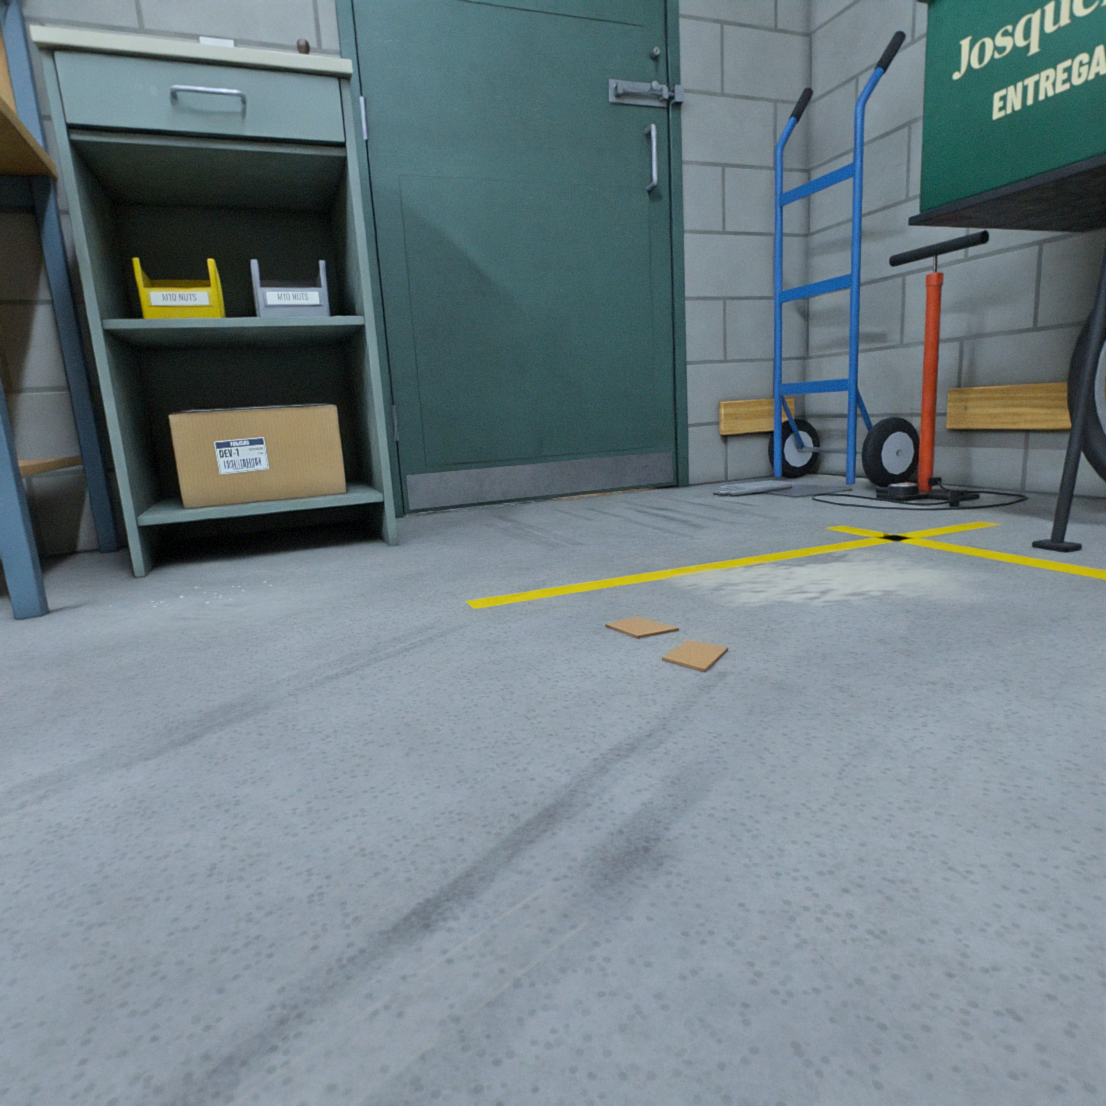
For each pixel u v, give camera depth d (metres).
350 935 0.404
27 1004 0.369
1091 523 1.399
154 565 1.570
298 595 1.211
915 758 0.558
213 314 1.494
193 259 1.761
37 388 1.715
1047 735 0.581
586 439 2.253
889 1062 0.308
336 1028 0.343
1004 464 1.873
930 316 1.776
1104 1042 0.311
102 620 1.129
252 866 0.473
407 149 1.927
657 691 0.718
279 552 1.635
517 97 2.008
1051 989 0.340
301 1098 0.308
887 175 2.092
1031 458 1.805
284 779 0.587
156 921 0.426
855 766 0.552
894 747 0.577
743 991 0.350
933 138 1.316
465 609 1.062
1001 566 1.118
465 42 1.935
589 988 0.357
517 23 1.975
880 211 2.131
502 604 1.077
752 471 2.497
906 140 2.019
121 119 1.308
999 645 0.785
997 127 1.205
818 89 2.290
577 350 2.194
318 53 1.811
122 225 1.698
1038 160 1.151
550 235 2.105
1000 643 0.791
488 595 1.135
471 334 2.069
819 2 2.242
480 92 1.970
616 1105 0.297
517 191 2.049
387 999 0.358
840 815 0.489
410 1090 0.309
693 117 2.202
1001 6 1.174
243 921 0.421
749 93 2.257
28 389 1.709
